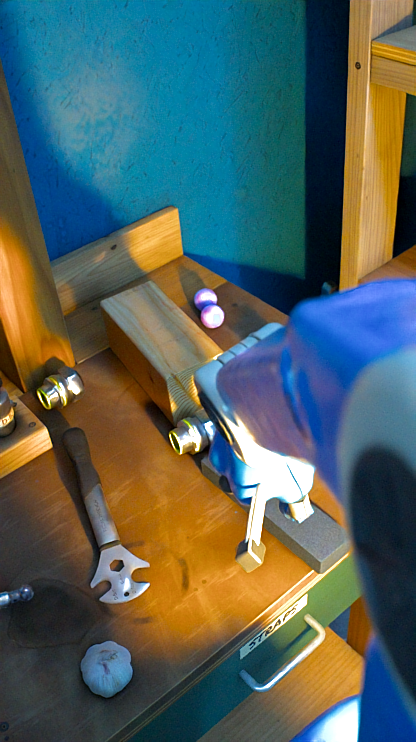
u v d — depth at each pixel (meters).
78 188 1.105
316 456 0.251
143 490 0.882
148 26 1.051
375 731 0.231
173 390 0.918
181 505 0.860
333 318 0.232
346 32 1.326
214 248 1.365
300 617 0.893
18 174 0.871
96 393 1.023
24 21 0.926
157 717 0.763
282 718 1.300
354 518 0.172
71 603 0.769
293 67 1.280
